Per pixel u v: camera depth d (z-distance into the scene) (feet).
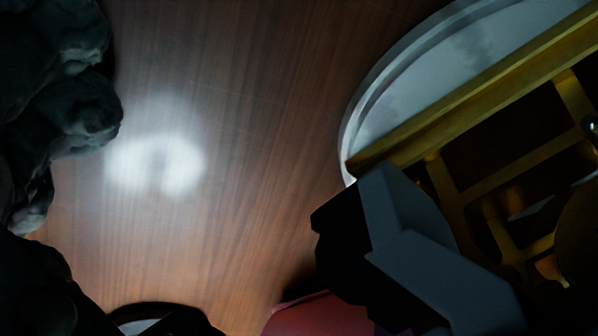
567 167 1.322
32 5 0.935
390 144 1.282
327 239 0.321
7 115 0.907
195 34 1.149
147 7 1.099
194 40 1.158
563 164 1.314
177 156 1.355
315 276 1.731
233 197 1.467
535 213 1.656
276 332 1.631
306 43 1.193
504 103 1.177
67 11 0.991
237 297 1.755
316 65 1.232
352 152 1.326
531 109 1.191
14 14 0.958
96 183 1.381
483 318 0.228
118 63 1.172
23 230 1.161
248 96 1.265
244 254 1.623
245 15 1.135
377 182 0.318
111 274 1.612
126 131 1.288
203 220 1.510
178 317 0.391
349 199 0.327
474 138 1.226
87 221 1.462
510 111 1.188
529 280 1.291
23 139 1.022
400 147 1.285
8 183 0.938
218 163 1.384
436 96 1.246
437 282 0.253
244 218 1.524
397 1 1.154
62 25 0.992
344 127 1.326
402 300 0.318
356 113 1.287
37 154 1.045
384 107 1.249
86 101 1.103
